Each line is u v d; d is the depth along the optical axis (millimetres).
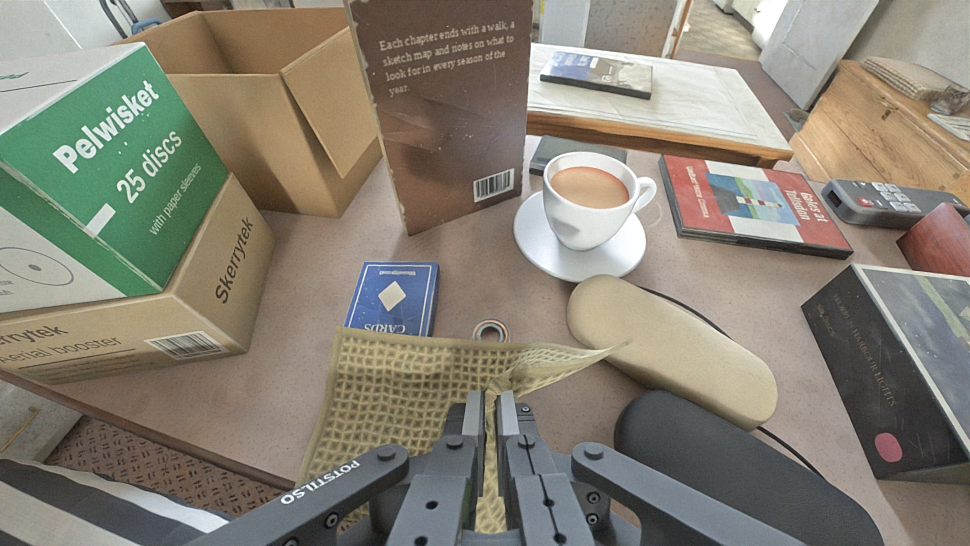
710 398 205
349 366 229
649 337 227
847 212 353
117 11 1041
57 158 134
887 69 1288
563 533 57
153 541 133
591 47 1403
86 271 163
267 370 245
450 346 241
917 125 1085
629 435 192
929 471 169
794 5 2264
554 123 510
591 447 90
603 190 289
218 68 426
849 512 158
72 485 147
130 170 172
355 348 231
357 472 80
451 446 92
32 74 155
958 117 1084
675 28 2440
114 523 136
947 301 215
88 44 985
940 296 218
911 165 1111
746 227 332
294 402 231
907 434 183
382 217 353
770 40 2622
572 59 611
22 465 155
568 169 306
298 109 263
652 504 70
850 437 216
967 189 970
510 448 93
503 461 100
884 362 204
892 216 342
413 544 54
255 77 237
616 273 289
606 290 250
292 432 218
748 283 304
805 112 2057
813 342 264
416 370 230
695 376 211
